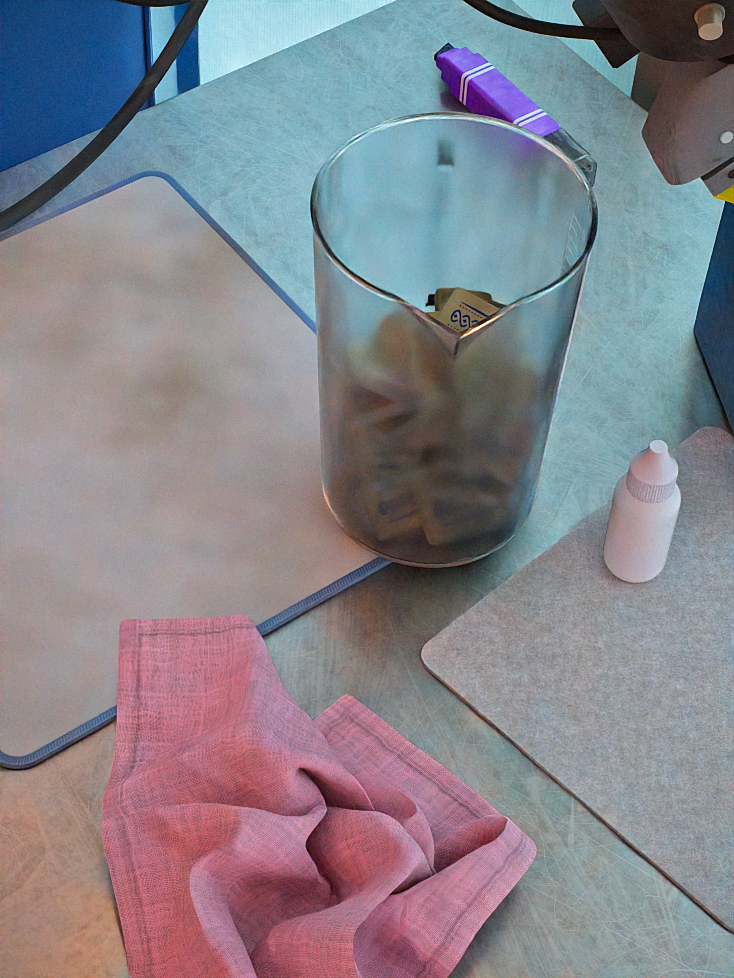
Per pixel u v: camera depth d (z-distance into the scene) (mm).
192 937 890
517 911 939
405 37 1332
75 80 1763
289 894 932
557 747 992
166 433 1107
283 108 1283
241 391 1128
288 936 891
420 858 900
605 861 957
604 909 941
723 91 868
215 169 1246
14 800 966
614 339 1168
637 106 1297
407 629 1036
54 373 1131
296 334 1156
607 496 1095
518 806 974
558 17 1446
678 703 1011
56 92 1759
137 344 1147
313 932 879
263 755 934
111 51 1767
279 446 1104
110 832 918
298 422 1115
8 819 960
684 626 1040
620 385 1146
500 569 1062
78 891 938
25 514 1068
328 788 949
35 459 1092
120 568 1049
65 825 959
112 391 1124
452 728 1000
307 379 1135
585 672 1020
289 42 1787
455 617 1042
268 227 1216
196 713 993
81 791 971
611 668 1022
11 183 1232
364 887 911
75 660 1012
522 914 938
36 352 1140
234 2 1836
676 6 793
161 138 1262
